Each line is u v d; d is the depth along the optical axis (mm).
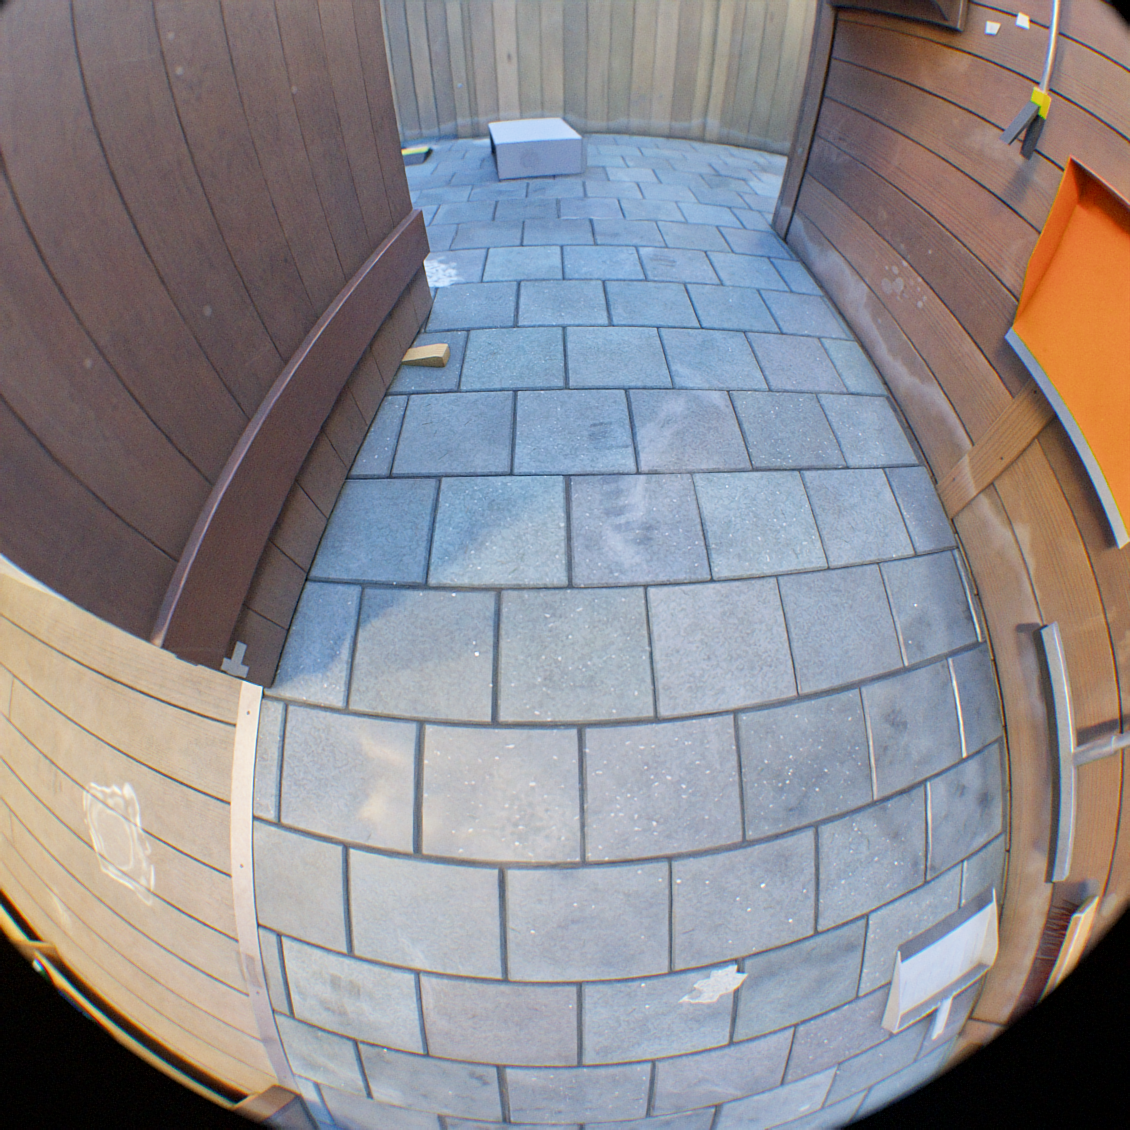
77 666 484
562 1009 267
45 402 191
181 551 371
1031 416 449
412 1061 171
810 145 983
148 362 305
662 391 860
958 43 313
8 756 282
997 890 219
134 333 280
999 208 427
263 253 438
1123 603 228
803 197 1112
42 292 165
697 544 673
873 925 280
